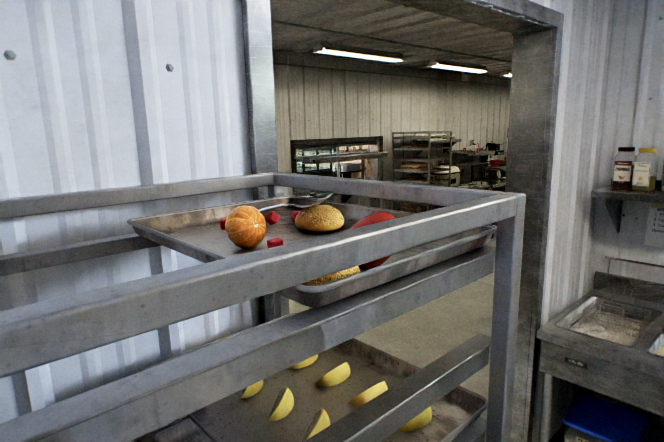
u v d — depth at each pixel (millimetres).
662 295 2269
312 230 672
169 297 251
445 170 6240
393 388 495
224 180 816
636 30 2216
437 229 425
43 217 695
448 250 514
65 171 704
